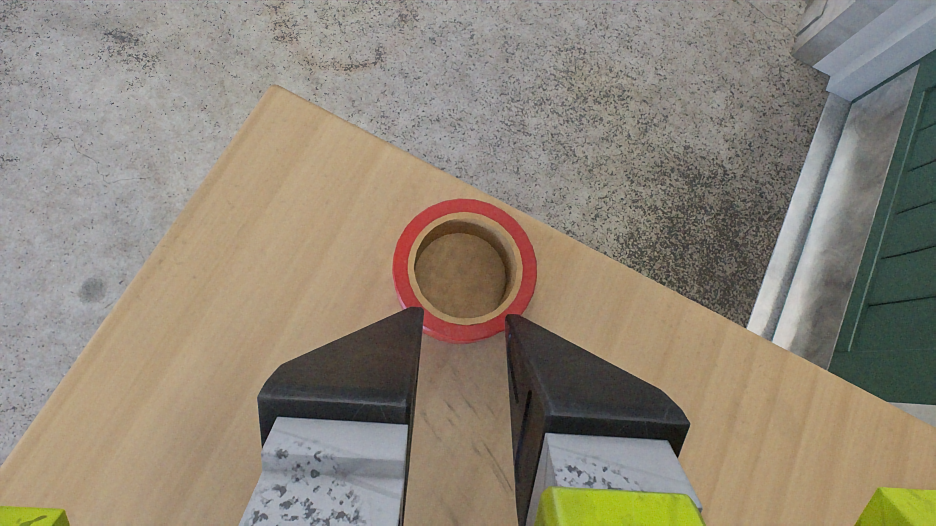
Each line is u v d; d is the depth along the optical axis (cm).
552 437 8.7
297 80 105.2
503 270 18.3
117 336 16.4
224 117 101.7
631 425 8.8
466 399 17.1
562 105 110.7
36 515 8.0
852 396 18.7
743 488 17.5
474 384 17.3
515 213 18.8
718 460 17.6
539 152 107.6
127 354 16.3
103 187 96.0
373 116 105.3
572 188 106.6
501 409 17.2
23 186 94.4
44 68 99.9
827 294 93.3
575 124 110.0
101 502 15.3
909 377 70.0
